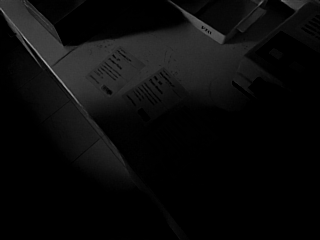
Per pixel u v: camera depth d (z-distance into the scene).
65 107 1.788
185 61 0.834
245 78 0.698
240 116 0.716
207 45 0.848
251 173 0.643
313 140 0.653
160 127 0.742
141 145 0.727
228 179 0.646
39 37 1.006
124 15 0.981
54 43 0.976
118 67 0.869
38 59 1.761
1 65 2.087
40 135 1.719
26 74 1.994
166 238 1.309
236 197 0.624
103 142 1.615
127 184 1.469
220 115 0.728
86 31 0.976
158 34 0.907
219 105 0.742
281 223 0.583
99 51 0.918
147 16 0.957
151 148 0.718
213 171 0.661
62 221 1.437
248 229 0.589
